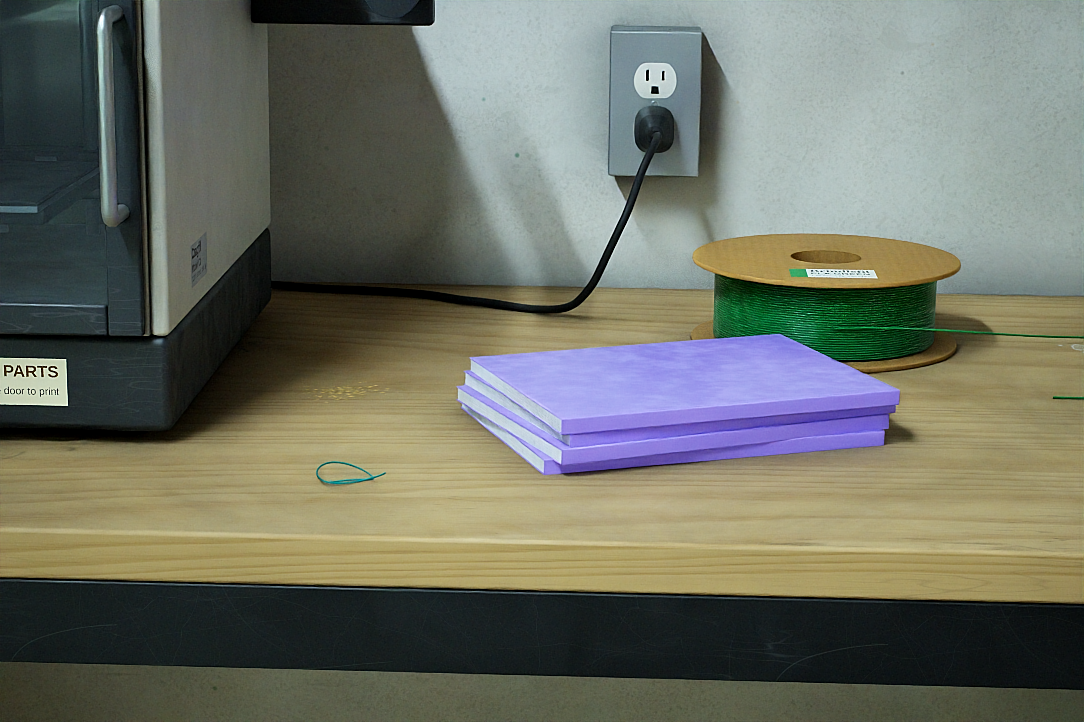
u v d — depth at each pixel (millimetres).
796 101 1911
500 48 1912
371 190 1944
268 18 1706
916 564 1263
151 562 1283
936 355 1696
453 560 1275
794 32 1898
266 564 1280
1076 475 1405
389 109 1928
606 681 2034
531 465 1415
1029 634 1270
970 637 1272
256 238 1759
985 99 1903
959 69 1899
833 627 1274
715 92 1912
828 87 1907
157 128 1404
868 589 1267
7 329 1427
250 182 1720
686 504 1338
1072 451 1458
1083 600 1263
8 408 1449
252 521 1298
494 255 1952
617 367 1509
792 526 1299
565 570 1273
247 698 2054
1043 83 1898
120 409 1445
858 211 1929
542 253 1950
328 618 1287
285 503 1333
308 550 1277
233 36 1637
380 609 1284
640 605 1277
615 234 1765
